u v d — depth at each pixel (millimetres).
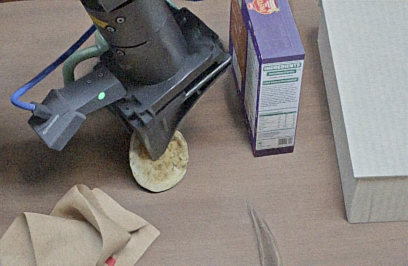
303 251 927
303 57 902
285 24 921
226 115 1026
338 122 981
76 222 894
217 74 905
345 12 1022
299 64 907
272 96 932
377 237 937
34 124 862
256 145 980
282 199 963
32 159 988
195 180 975
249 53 950
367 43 995
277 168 986
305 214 952
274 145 984
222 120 1022
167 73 868
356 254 925
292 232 940
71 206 885
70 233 889
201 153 996
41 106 850
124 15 796
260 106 940
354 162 903
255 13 930
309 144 1005
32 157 989
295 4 1129
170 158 973
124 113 876
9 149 995
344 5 1028
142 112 866
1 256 909
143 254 922
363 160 905
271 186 972
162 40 838
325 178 979
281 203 960
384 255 925
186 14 909
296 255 924
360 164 902
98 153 994
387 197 920
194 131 1013
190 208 955
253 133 982
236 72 1034
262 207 957
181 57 871
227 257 922
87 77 868
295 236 937
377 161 904
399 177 899
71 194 880
